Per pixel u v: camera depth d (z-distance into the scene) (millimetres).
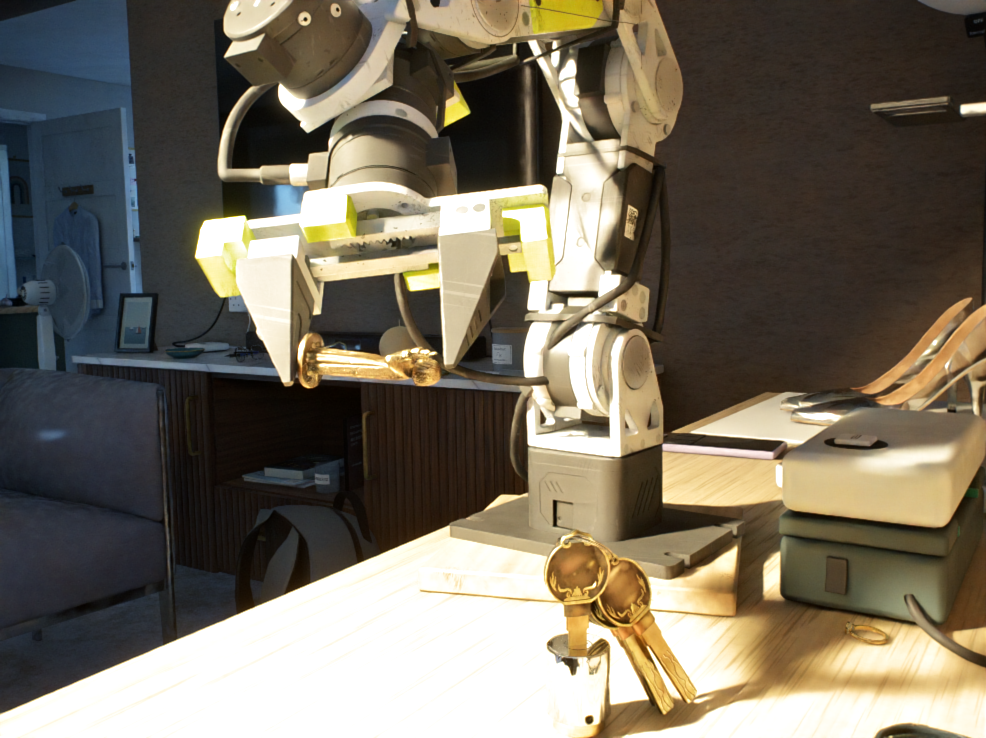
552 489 662
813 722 438
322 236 432
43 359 4340
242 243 435
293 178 474
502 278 434
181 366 2509
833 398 1256
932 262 1927
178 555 2601
